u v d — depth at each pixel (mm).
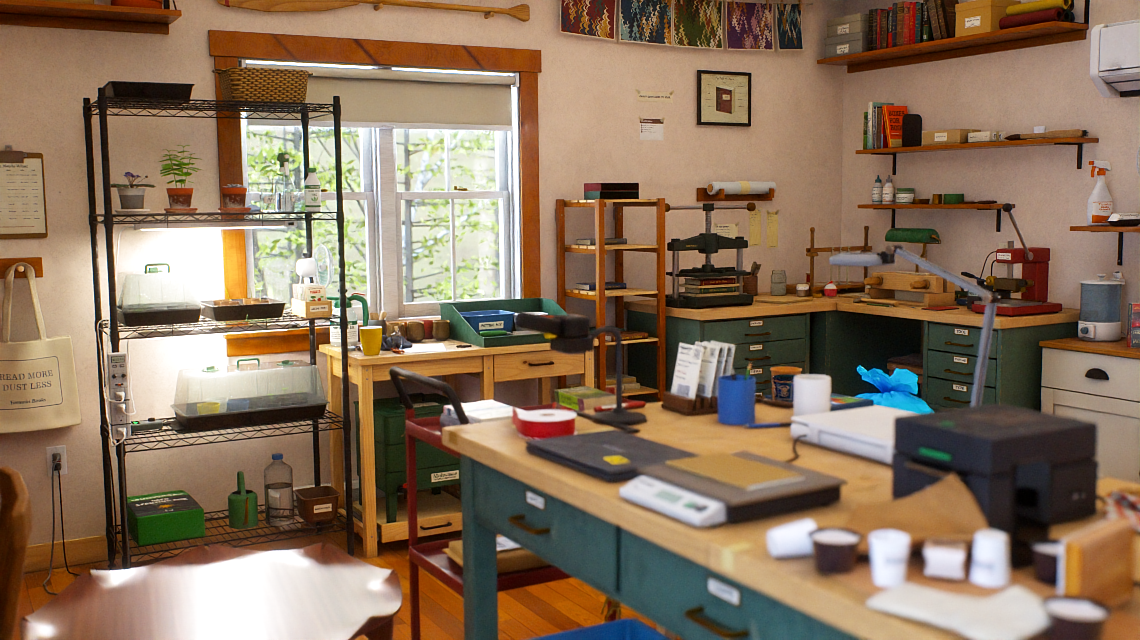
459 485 4707
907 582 1477
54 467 4292
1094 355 4479
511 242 5331
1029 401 4742
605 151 5472
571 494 2030
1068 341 4661
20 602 4030
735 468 1914
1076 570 1306
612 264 5546
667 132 5638
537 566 2889
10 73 4192
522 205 5257
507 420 2607
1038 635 1295
